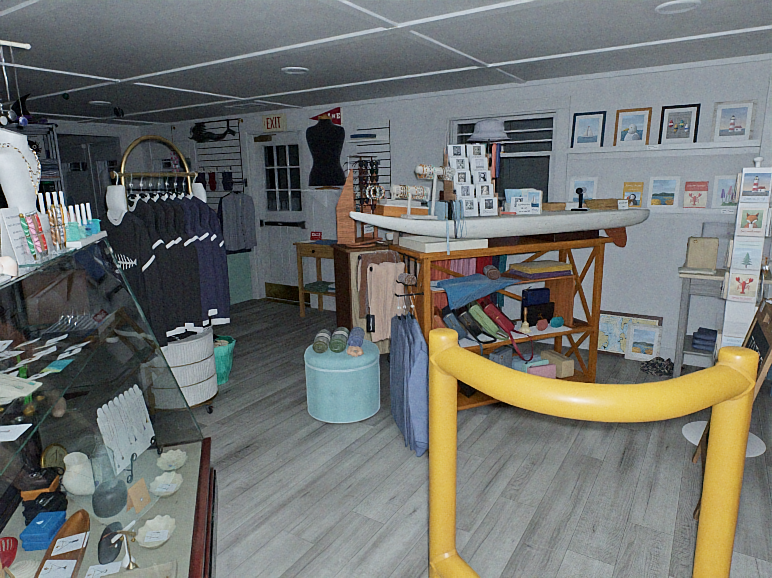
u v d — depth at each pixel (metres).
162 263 2.915
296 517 2.330
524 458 2.774
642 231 4.062
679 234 3.930
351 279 4.014
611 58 3.497
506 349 3.441
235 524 2.291
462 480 2.586
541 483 2.547
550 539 2.158
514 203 3.261
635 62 3.642
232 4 2.259
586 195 4.203
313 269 5.950
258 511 2.378
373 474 2.654
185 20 2.472
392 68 3.677
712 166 3.737
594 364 3.499
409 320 2.922
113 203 2.872
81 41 2.804
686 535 2.165
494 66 3.596
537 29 2.752
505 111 4.437
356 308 4.076
